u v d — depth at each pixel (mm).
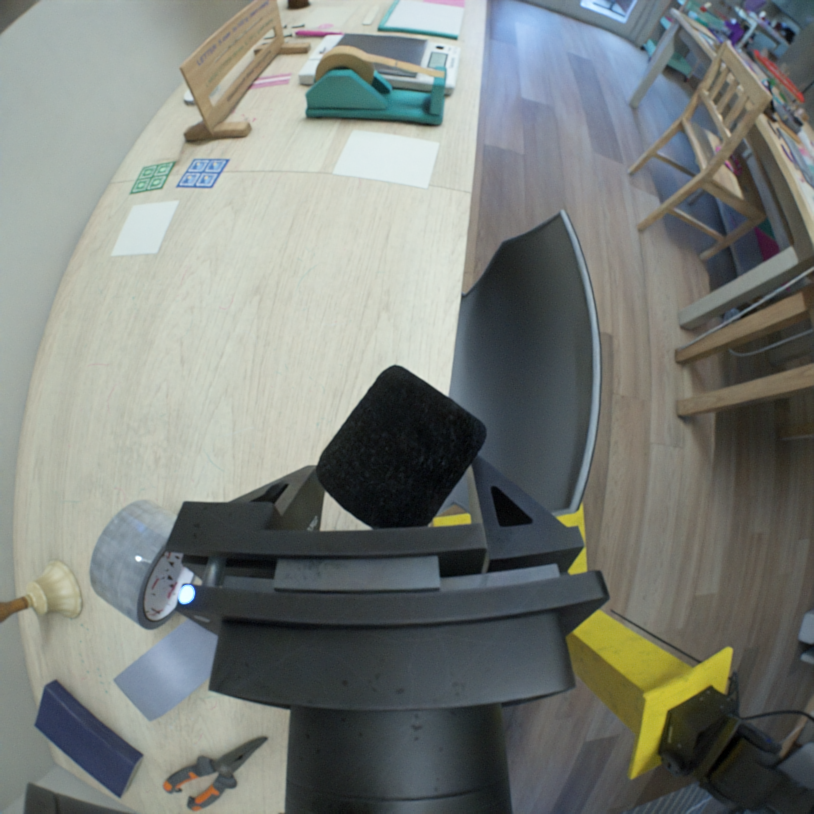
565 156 1351
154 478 331
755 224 954
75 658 276
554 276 390
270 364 360
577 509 298
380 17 494
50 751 222
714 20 1016
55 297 352
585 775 914
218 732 284
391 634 67
